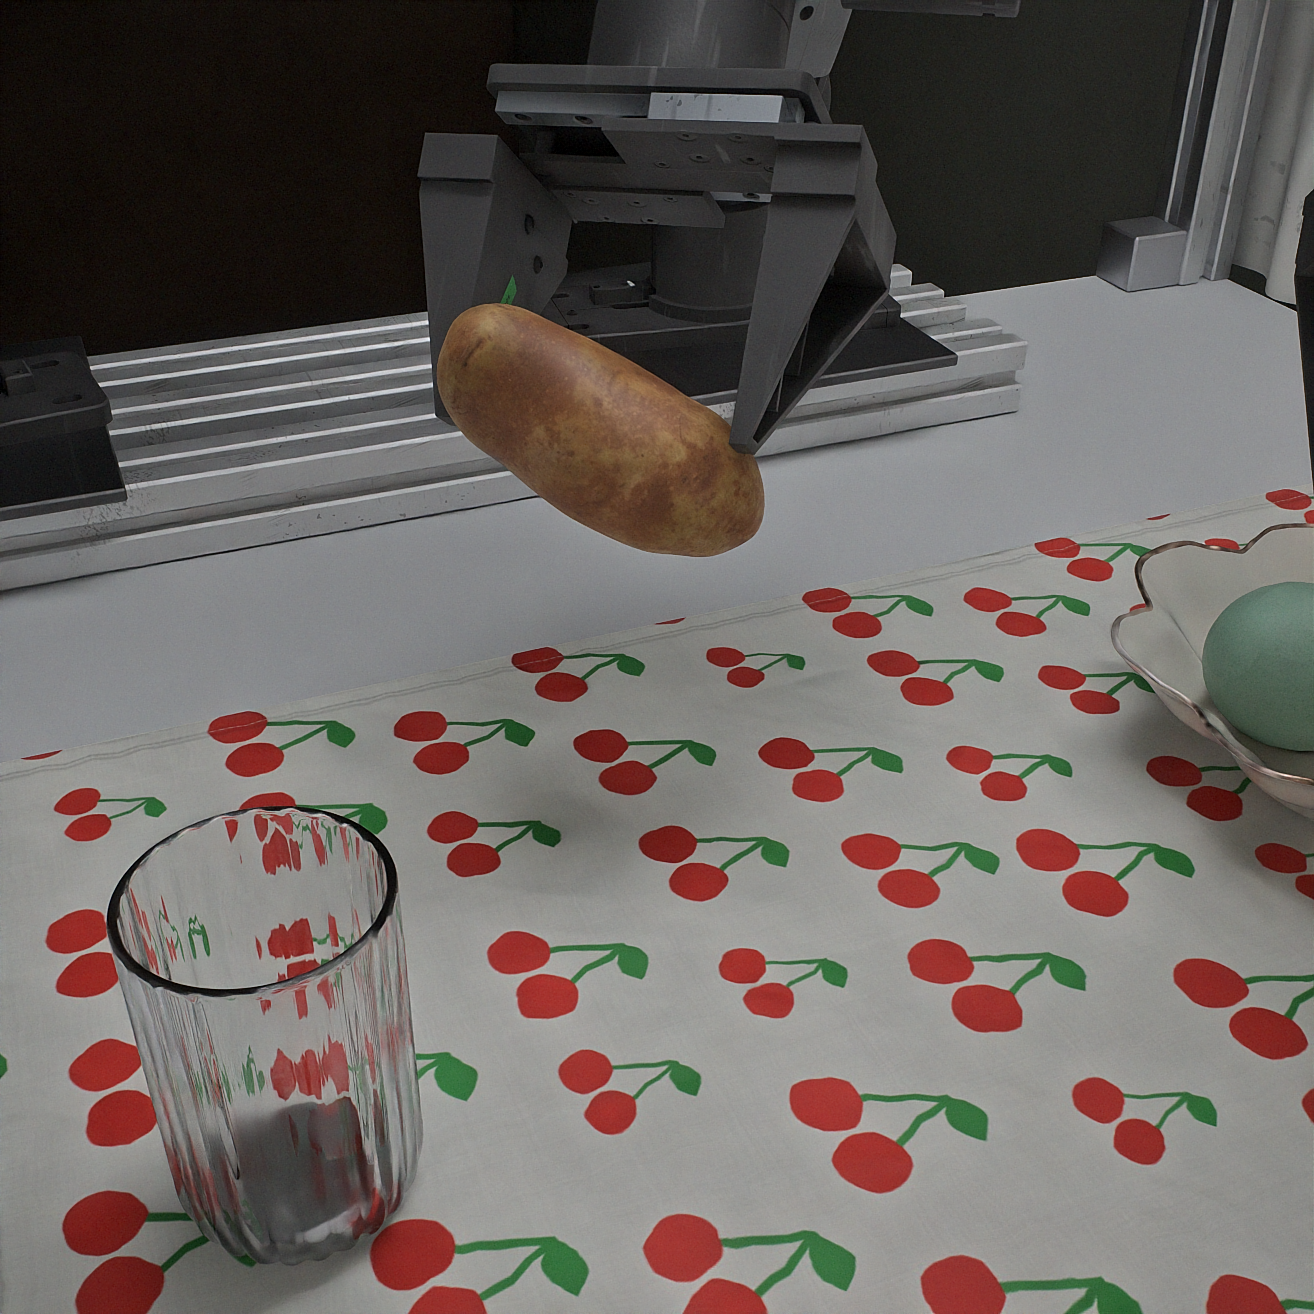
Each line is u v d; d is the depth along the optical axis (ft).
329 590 2.239
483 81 9.864
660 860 1.742
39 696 2.008
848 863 1.740
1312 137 3.104
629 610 2.199
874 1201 1.361
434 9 9.533
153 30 9.001
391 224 10.099
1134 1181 1.381
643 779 1.866
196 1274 1.294
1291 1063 1.498
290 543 2.355
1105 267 3.353
